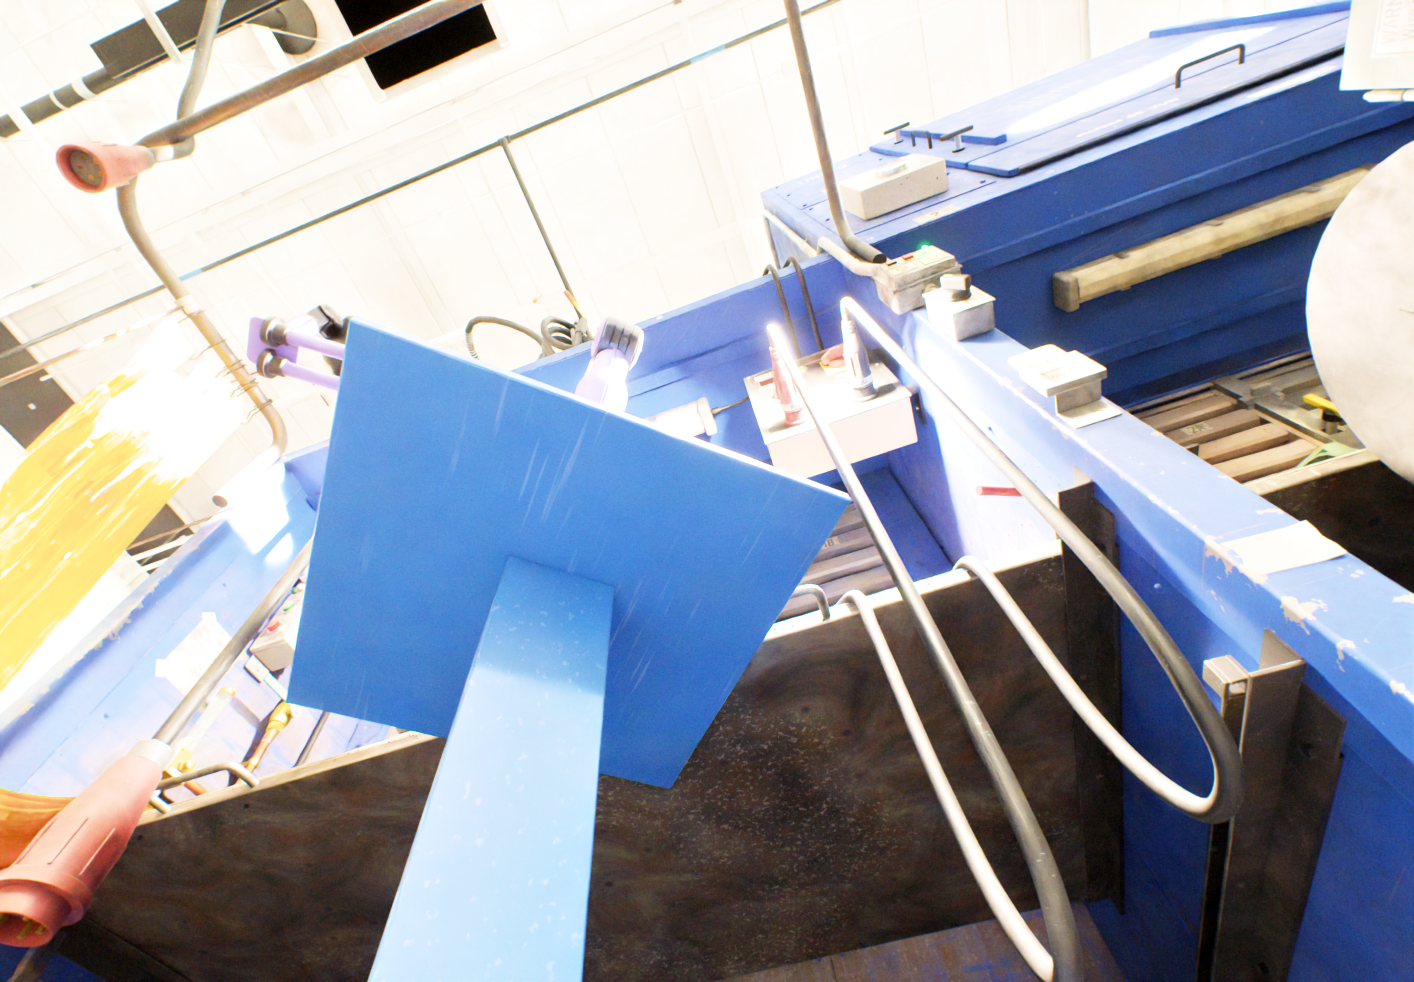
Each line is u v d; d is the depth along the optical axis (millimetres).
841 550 1497
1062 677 514
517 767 414
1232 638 479
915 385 1145
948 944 1184
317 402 5996
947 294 875
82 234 4908
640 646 645
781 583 613
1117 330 1512
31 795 911
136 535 5976
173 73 4695
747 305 1444
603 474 546
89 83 4166
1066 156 1421
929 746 512
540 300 5118
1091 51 4765
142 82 4201
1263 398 1394
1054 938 302
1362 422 583
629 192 5222
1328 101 1291
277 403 5443
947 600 679
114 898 881
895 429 1118
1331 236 555
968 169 1630
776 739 777
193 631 1222
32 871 541
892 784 831
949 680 402
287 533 1529
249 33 4598
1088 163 1325
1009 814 336
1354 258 541
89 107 4776
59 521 5360
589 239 5388
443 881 343
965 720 379
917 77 4911
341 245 5327
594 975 1046
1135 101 1537
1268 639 436
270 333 781
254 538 1431
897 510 1503
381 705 670
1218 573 470
